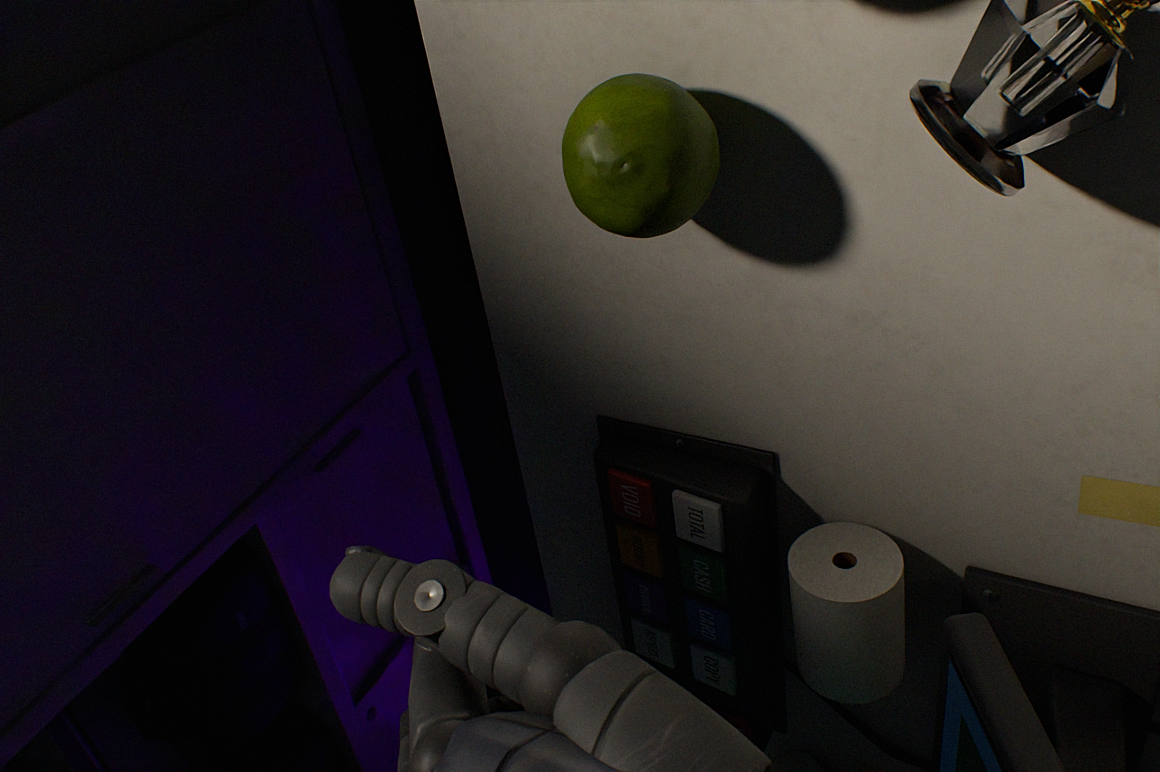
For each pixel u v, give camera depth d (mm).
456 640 216
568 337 608
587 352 608
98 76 1250
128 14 1270
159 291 1355
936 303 485
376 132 1736
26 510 1243
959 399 509
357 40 1644
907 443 539
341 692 1834
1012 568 554
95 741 1662
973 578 562
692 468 596
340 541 1798
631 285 563
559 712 198
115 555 1367
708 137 446
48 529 1273
